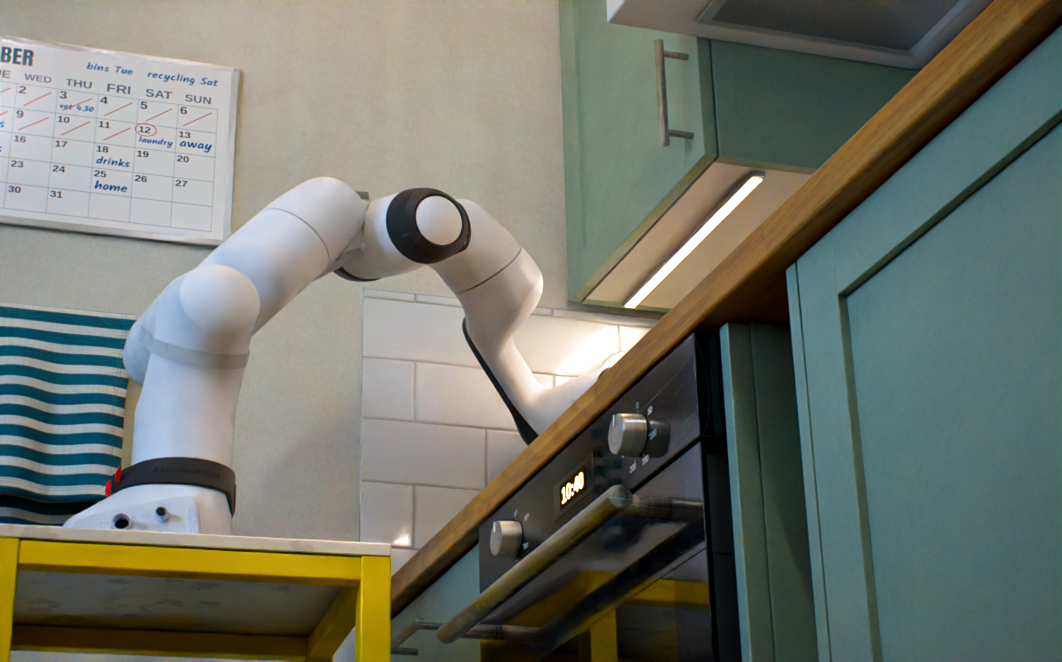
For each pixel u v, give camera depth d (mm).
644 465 1823
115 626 2425
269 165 2992
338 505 2795
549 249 3079
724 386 1736
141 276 2852
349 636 2719
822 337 1571
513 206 3093
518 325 2744
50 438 2635
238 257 2475
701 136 2608
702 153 2598
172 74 2997
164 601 2325
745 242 1681
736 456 1694
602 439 1932
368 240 2598
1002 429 1325
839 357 1540
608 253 2880
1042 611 1253
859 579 1464
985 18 1356
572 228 3042
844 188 1527
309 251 2505
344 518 2789
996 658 1295
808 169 2636
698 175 2647
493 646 2162
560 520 2014
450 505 2837
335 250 2545
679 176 2663
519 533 2116
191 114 2978
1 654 2031
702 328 1771
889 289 1496
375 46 3141
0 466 2577
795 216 1597
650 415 1825
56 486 2608
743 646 1633
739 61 2674
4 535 2085
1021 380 1311
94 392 2665
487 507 2252
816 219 1574
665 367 1806
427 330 2945
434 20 3197
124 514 2247
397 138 3081
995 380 1341
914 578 1407
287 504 2773
